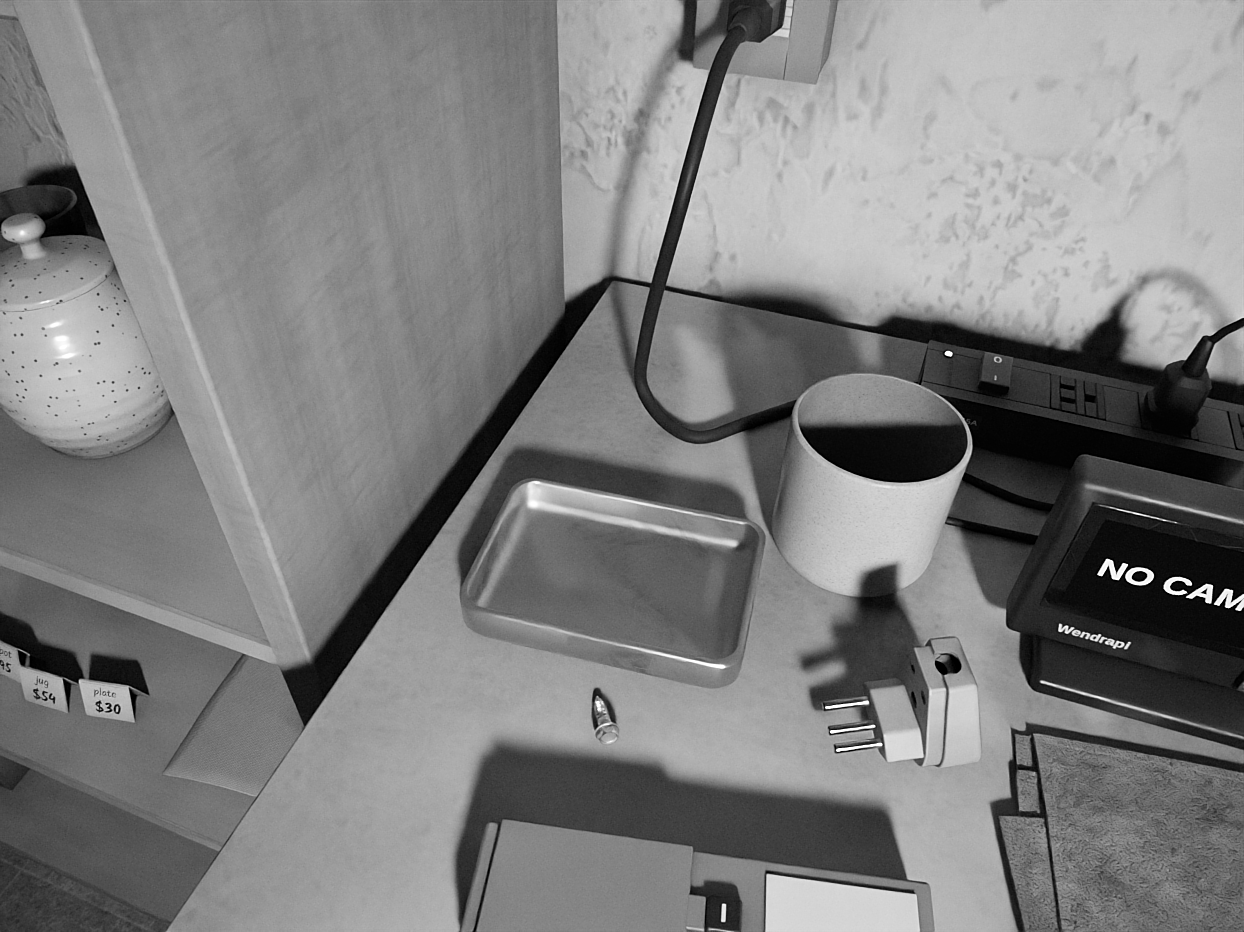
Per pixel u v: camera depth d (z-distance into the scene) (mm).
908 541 398
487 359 557
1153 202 504
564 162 621
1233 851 333
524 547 450
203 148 294
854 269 597
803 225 589
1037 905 321
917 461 446
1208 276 519
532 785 361
